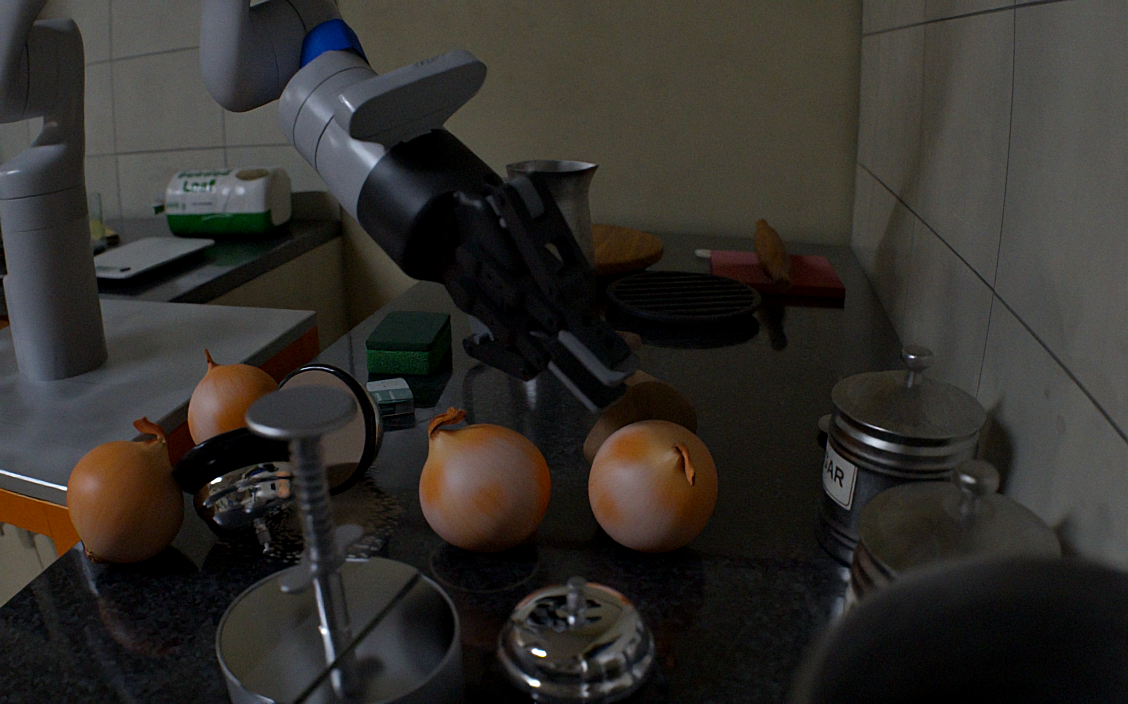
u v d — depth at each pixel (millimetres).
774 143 1268
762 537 502
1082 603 146
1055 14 389
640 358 802
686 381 747
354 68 472
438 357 775
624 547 495
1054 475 388
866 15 1120
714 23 1225
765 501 544
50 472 502
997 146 520
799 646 401
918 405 438
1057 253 406
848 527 463
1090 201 357
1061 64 388
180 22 1401
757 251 1077
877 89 1042
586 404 420
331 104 456
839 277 1099
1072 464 364
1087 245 362
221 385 551
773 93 1242
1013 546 301
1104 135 336
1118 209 323
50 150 614
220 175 1317
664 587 456
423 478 473
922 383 458
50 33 585
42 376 660
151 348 746
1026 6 438
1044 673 152
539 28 1286
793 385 737
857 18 1171
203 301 1070
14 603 398
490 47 1313
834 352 818
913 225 810
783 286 921
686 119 1286
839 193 1270
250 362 729
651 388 539
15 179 598
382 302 1507
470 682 380
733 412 682
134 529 423
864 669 147
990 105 533
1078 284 374
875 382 467
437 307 955
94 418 590
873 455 440
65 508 491
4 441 541
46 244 627
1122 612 140
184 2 1385
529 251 394
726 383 742
